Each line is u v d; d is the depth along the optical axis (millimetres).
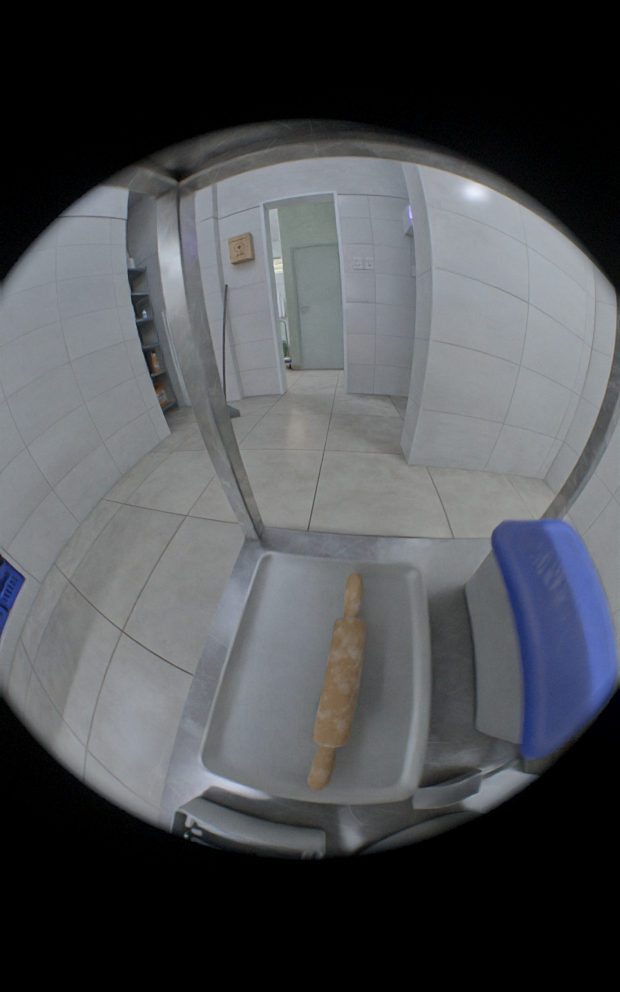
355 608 271
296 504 786
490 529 595
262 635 276
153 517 779
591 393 296
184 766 93
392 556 397
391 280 1072
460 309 435
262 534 468
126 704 227
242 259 1021
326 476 900
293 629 283
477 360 537
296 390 2025
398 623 271
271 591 335
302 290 2151
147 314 1393
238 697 198
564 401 449
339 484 854
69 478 684
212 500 837
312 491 834
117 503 874
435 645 250
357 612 269
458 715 144
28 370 282
